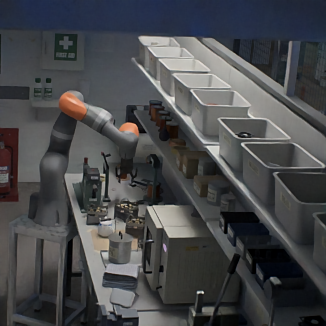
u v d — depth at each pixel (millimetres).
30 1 1473
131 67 7737
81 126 7823
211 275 3970
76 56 7451
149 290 4130
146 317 3867
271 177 2991
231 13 1550
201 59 4868
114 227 4867
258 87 3866
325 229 2445
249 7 1553
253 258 3366
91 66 7661
